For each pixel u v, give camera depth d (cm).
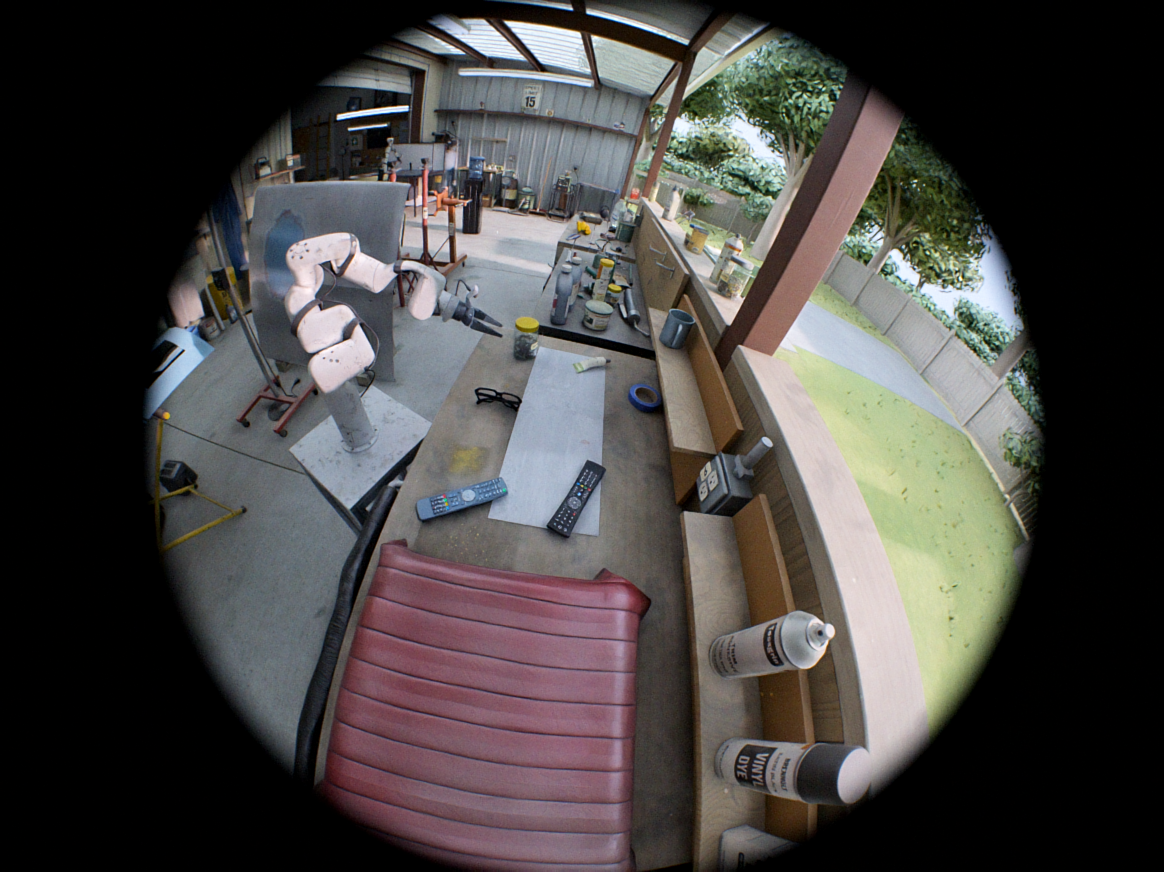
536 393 96.1
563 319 123.0
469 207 402.6
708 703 33.4
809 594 36.5
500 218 537.6
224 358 168.7
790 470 46.2
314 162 477.1
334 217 126.8
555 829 23.3
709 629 40.6
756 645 30.1
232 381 158.4
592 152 546.5
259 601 91.5
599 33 154.6
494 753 29.1
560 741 31.9
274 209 113.2
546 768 29.1
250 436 139.3
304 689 78.0
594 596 46.4
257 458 133.3
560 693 36.4
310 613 99.0
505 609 42.2
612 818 25.1
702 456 65.7
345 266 62.2
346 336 64.6
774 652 27.2
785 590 37.9
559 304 117.8
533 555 64.0
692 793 37.3
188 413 128.3
